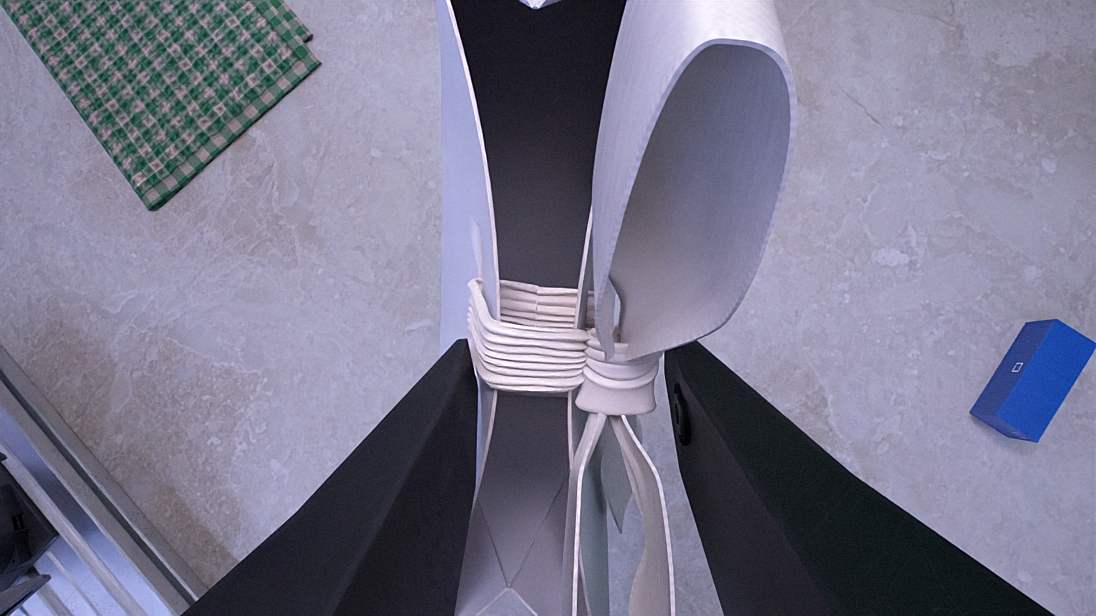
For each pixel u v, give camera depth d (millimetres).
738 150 61
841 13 435
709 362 83
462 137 100
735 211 63
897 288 414
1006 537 392
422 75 463
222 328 460
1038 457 395
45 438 437
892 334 411
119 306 470
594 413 91
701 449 77
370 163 460
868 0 434
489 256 90
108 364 467
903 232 417
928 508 399
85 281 475
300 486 443
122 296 471
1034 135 414
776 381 416
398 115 461
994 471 397
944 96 422
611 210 59
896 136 423
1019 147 414
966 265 411
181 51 475
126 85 477
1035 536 391
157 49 477
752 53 54
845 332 415
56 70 483
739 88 58
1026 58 419
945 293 410
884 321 413
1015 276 407
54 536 411
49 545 413
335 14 475
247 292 461
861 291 416
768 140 53
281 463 446
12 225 487
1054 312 402
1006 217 411
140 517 446
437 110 459
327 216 460
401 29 468
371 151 461
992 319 406
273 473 446
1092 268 402
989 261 409
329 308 453
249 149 471
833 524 56
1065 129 412
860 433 408
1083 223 405
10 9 492
